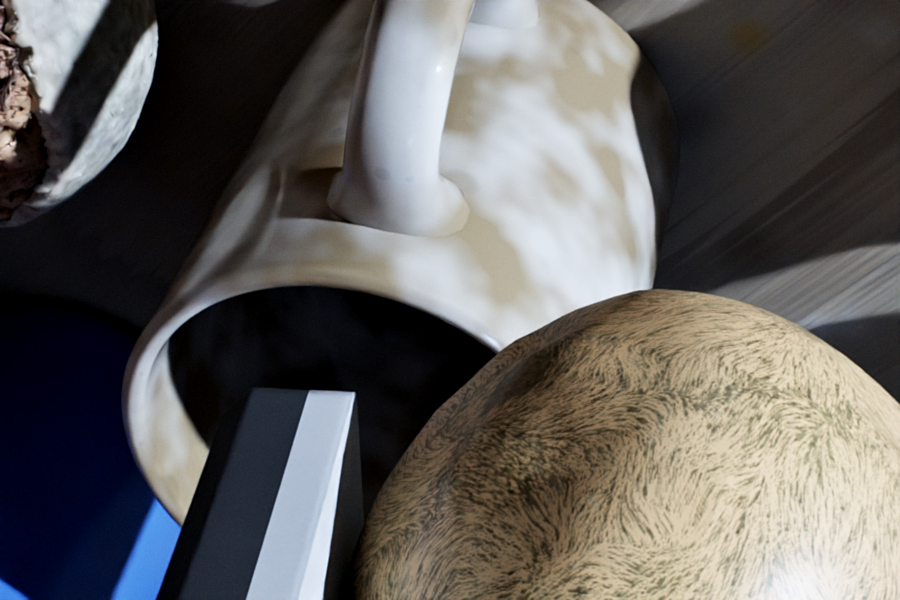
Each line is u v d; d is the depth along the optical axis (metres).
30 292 0.473
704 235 0.416
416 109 0.309
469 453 0.135
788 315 0.424
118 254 0.459
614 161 0.362
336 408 0.142
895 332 0.420
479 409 0.140
